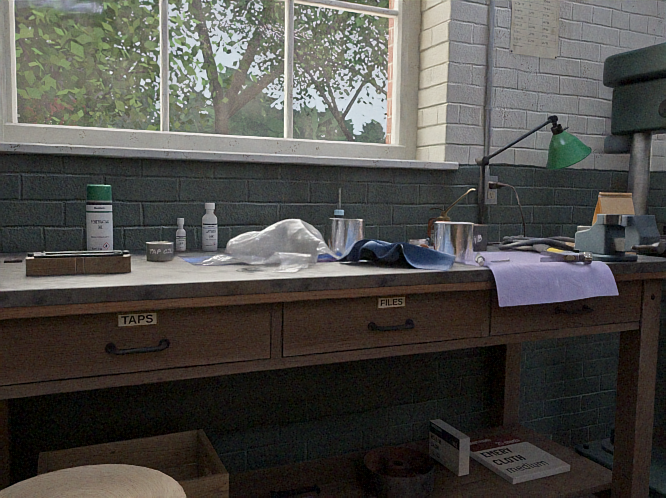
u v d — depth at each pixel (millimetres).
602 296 1670
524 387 2470
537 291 1468
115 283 1115
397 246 1437
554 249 1691
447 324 1460
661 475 2230
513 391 2310
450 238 1577
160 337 1179
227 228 1900
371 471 1748
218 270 1327
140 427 1841
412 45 2345
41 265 1202
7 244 1650
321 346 1325
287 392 2033
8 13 1785
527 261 1609
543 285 1479
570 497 1786
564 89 2423
